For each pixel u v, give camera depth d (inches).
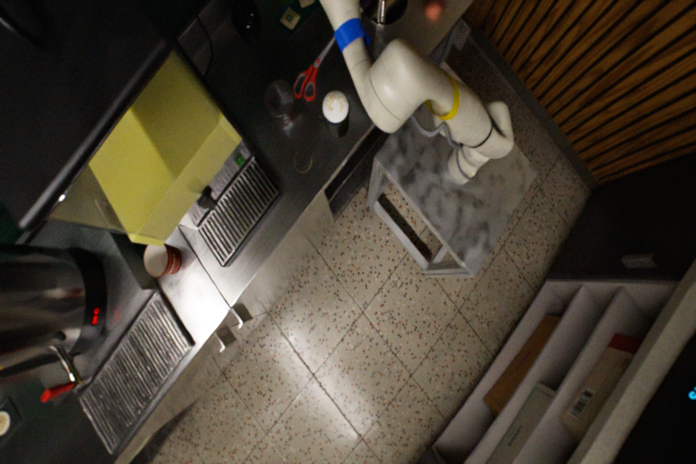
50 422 35.91
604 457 32.51
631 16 44.65
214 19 39.34
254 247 37.77
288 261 49.78
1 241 33.46
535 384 53.28
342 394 69.71
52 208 14.21
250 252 37.72
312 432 68.92
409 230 73.17
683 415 29.51
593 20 49.49
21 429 35.89
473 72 76.87
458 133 24.76
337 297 71.94
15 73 14.29
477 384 69.19
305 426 69.08
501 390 60.92
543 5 55.56
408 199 43.59
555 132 72.55
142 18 14.43
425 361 70.10
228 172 35.04
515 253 72.13
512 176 42.66
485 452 52.27
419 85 18.76
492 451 52.25
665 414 30.73
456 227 42.09
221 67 40.26
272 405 69.68
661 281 39.24
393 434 68.55
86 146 13.93
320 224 52.71
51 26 14.53
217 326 37.24
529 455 43.28
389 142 43.42
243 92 39.81
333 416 69.23
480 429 63.83
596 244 56.22
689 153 49.25
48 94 14.14
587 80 57.03
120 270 34.01
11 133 13.96
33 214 13.62
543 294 66.47
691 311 33.99
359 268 72.50
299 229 42.43
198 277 37.52
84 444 35.56
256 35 37.65
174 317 36.42
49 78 14.23
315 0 40.86
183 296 37.31
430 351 70.31
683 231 40.08
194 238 38.02
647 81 48.37
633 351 40.06
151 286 35.95
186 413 69.73
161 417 42.38
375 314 71.41
